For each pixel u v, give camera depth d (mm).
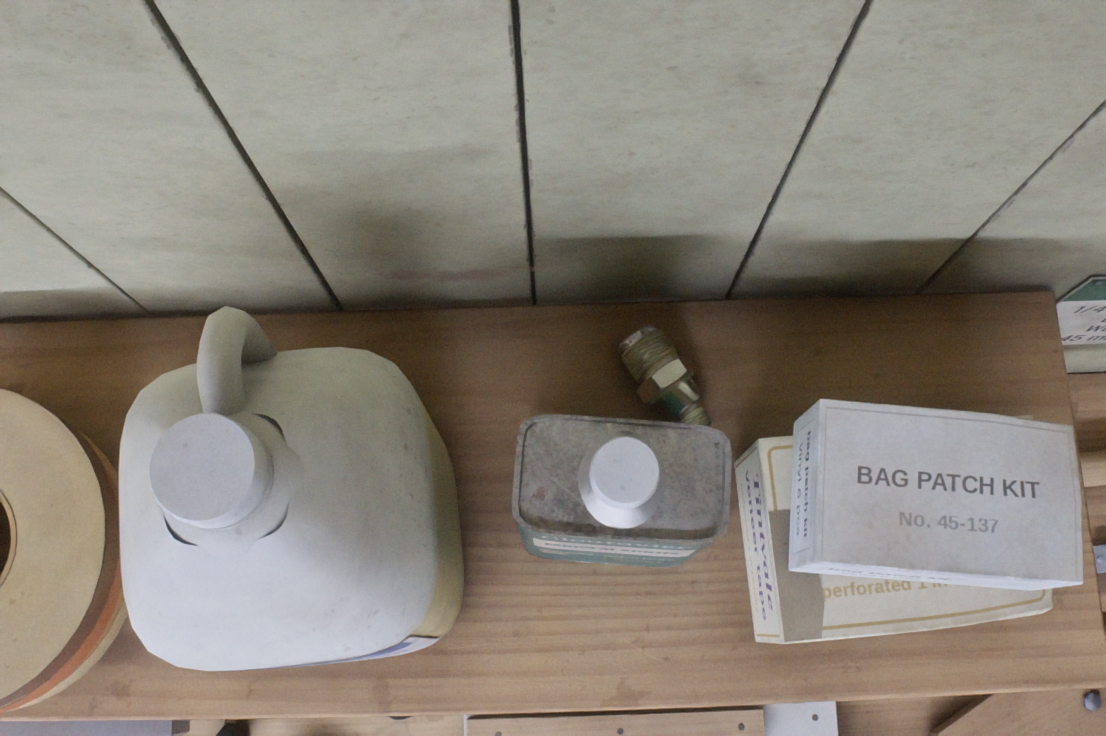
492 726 1301
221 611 447
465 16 403
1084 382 985
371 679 663
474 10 399
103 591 604
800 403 707
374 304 736
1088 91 467
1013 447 549
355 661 666
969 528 538
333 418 457
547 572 680
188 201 557
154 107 459
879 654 664
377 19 402
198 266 650
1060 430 552
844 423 552
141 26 399
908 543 536
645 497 502
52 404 712
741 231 623
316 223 594
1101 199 588
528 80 449
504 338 721
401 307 744
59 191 538
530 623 671
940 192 574
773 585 595
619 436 536
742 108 478
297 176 534
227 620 453
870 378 711
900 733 1394
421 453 513
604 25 410
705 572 679
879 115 486
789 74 450
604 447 508
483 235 619
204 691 662
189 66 434
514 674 663
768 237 633
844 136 507
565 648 667
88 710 659
